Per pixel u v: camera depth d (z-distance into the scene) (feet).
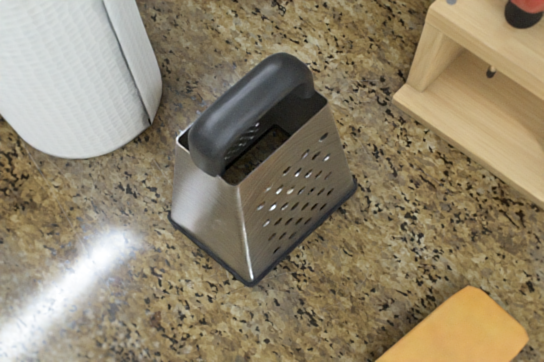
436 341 2.034
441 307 2.057
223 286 2.180
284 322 2.151
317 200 2.065
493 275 2.176
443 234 2.209
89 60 1.801
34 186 2.265
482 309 2.053
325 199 2.108
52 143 2.166
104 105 2.013
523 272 2.177
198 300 2.170
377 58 2.354
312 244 2.207
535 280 2.170
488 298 2.061
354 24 2.385
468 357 2.022
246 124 1.529
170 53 2.369
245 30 2.385
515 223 2.214
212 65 2.356
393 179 2.253
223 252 2.082
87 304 2.172
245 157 2.278
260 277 2.155
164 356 2.132
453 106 2.260
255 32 2.383
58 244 2.218
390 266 2.187
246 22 2.392
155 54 2.369
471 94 2.269
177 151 1.690
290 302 2.165
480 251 2.194
